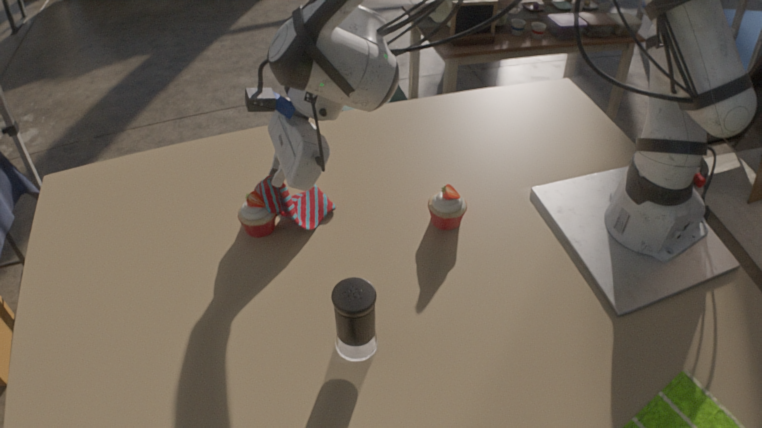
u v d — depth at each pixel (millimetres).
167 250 922
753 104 610
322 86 697
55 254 913
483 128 1172
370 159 1095
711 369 731
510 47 1827
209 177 1061
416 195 1019
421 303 843
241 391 733
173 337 794
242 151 1119
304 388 738
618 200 913
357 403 722
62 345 774
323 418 705
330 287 866
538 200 1000
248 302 844
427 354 777
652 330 791
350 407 717
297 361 769
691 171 783
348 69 689
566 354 769
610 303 826
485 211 987
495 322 815
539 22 1879
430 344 789
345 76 693
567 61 2453
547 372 749
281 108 823
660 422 673
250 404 718
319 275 884
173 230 957
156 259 907
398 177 1055
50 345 772
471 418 703
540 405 712
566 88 1302
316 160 784
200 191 1032
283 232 953
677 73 661
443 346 786
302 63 660
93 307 830
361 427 696
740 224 2202
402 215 981
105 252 918
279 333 804
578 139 1148
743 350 749
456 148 1120
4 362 1667
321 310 834
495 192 1024
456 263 900
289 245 931
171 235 948
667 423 671
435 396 728
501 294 853
